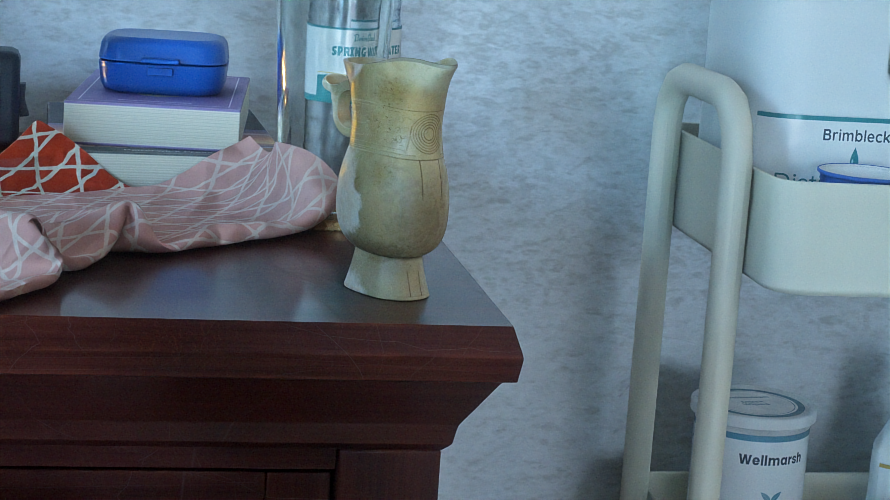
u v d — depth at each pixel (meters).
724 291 1.254
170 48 1.199
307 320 0.862
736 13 1.339
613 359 1.572
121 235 0.965
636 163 1.541
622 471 1.454
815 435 1.618
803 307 1.592
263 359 0.855
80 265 0.922
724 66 1.361
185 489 0.899
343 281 0.946
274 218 1.069
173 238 0.991
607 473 1.592
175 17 1.453
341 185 0.921
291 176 1.079
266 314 0.868
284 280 0.940
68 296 0.877
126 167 1.150
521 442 1.573
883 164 1.319
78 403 0.863
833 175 1.238
